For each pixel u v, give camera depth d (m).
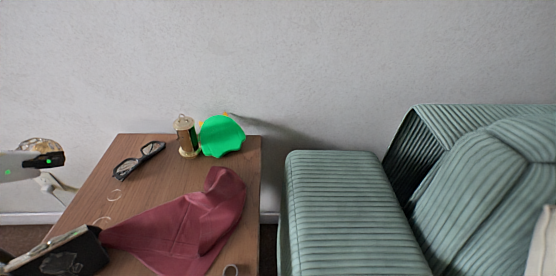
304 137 0.763
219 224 0.492
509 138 0.367
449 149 0.455
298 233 0.487
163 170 0.602
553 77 0.629
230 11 0.512
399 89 0.647
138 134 0.695
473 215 0.389
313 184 0.564
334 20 0.527
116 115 0.697
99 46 0.561
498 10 0.519
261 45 0.563
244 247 0.470
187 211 0.518
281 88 0.642
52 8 0.507
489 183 0.357
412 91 0.652
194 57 0.581
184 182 0.578
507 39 0.561
